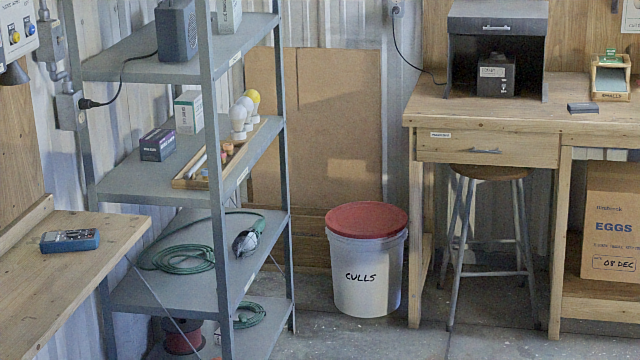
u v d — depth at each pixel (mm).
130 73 2638
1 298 2115
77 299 2112
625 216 3484
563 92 3537
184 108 3205
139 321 3307
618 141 3268
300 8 3940
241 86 4099
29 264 2261
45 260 2278
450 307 3657
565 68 3767
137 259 3186
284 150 3439
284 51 3948
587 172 3639
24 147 2421
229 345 2901
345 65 3896
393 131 4052
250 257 3191
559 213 3409
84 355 2905
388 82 3977
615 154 3885
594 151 3900
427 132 3381
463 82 3618
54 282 2176
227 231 3380
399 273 3793
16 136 2380
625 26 3656
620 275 3572
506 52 3650
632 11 3631
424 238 4010
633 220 3482
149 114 3293
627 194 3452
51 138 2625
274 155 4137
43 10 2455
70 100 2596
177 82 2618
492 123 3300
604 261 3567
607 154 3873
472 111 3370
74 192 2752
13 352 1912
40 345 1961
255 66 4009
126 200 2792
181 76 2609
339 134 4015
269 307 3607
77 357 2860
